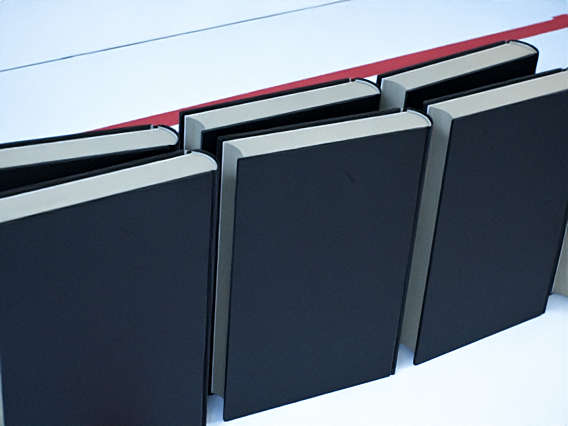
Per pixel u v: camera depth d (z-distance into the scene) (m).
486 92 0.923
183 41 1.565
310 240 0.853
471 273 0.970
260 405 0.915
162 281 0.790
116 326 0.785
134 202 0.744
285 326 0.885
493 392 0.962
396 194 0.871
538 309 1.057
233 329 0.861
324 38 1.612
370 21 1.681
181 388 0.850
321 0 1.719
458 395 0.956
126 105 1.381
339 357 0.930
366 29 1.653
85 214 0.726
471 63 0.973
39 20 1.440
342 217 0.857
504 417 0.936
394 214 0.880
